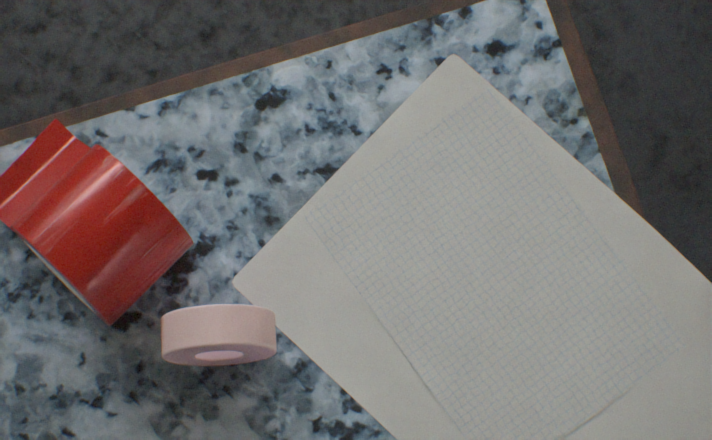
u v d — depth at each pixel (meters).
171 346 1.073
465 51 1.177
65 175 1.091
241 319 1.068
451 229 1.147
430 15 1.186
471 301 1.135
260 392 1.123
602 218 1.148
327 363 1.126
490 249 1.143
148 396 1.122
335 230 1.147
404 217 1.149
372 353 1.128
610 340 1.128
